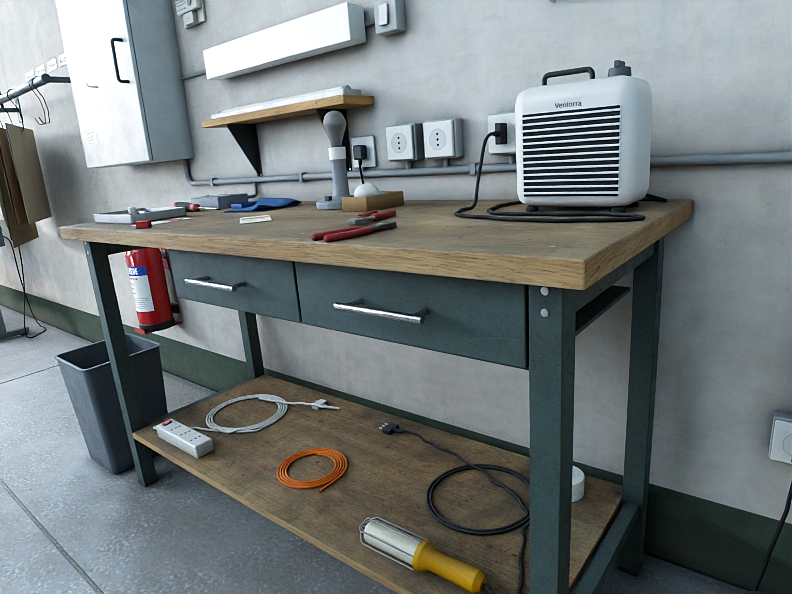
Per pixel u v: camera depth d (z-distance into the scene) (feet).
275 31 4.878
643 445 3.623
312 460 4.626
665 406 3.739
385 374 5.451
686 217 3.191
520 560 3.283
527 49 3.722
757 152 2.998
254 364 6.474
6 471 5.978
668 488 3.870
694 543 3.843
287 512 3.952
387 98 4.580
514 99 3.876
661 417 3.776
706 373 3.511
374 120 4.728
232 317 7.003
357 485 4.224
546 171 3.072
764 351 3.260
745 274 3.225
